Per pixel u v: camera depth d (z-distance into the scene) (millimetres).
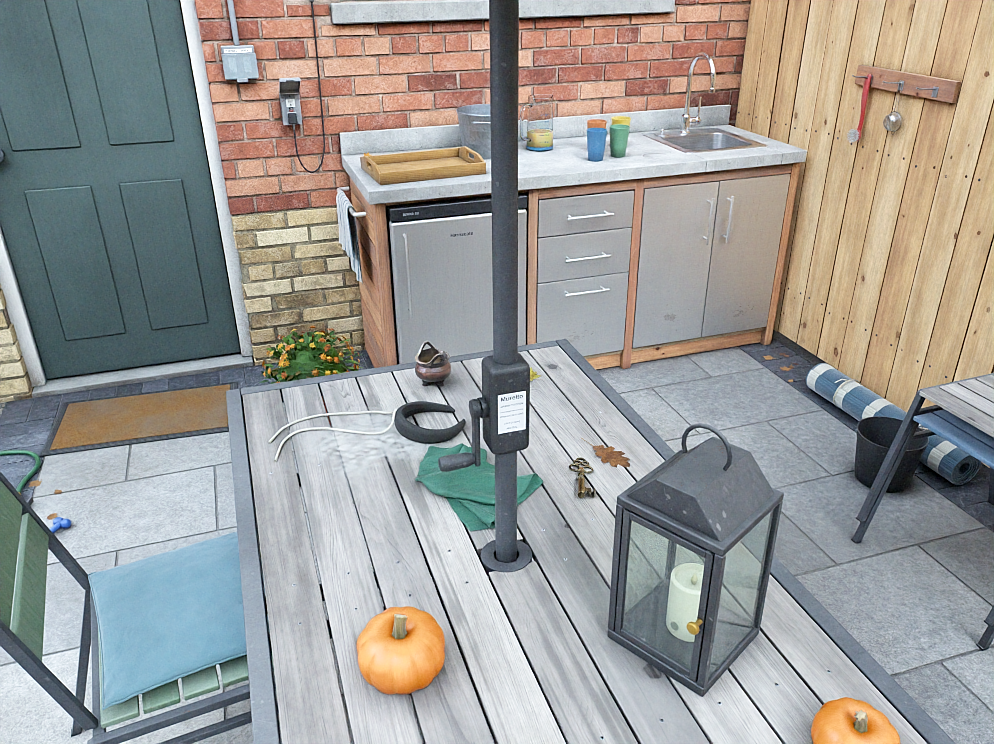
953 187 2875
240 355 3808
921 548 2609
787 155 3456
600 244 3384
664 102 3852
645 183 3331
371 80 3389
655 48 3724
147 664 1562
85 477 2980
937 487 2893
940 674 2161
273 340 3739
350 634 1299
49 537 1739
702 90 3892
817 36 3397
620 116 3555
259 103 3291
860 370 3448
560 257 3351
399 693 1175
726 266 3638
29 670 1402
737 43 3842
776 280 3765
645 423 1861
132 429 3250
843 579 2479
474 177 3120
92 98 3179
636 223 3398
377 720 1155
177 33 3176
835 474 2967
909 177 3051
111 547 2633
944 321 2998
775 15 3621
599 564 1440
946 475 2877
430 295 3199
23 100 3107
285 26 3202
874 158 3200
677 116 3875
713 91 3541
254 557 1463
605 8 3542
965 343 2927
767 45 3702
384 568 1434
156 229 3452
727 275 3661
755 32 3770
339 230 3429
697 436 3197
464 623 1317
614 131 3338
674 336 3714
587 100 3733
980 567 2527
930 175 2961
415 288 3166
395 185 3023
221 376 3667
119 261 3467
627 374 3660
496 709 1170
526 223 3202
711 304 3703
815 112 3471
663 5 3618
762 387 3546
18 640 1384
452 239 3127
